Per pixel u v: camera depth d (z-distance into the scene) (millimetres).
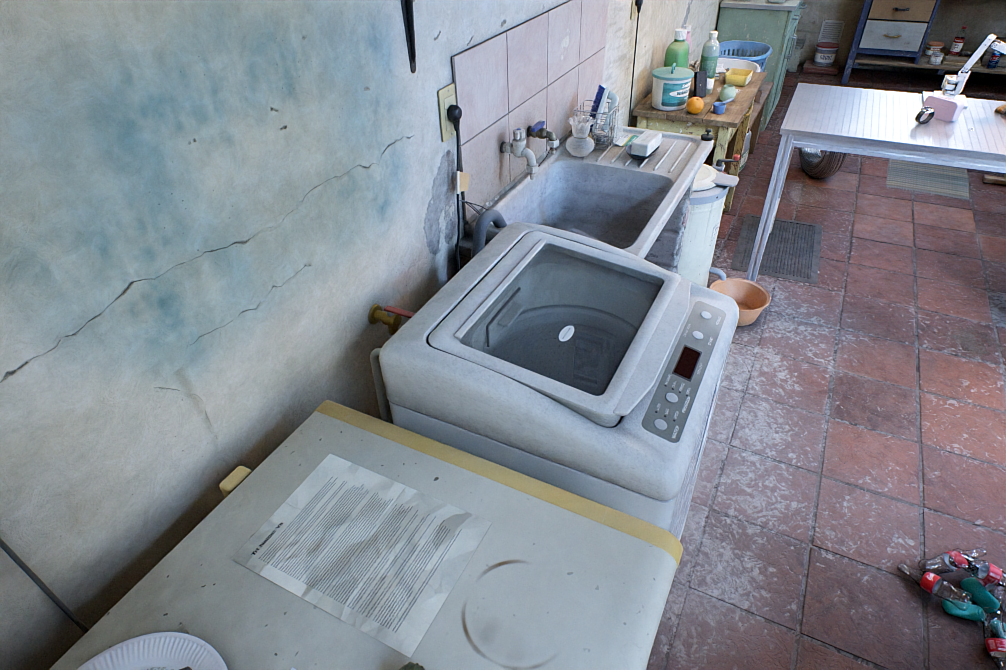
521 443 1040
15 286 707
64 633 881
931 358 2465
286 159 1023
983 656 1561
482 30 1466
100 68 728
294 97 1003
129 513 927
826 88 2784
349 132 1143
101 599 922
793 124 2439
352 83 1116
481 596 788
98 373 825
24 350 734
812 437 2158
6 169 669
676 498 979
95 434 844
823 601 1688
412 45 1230
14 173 677
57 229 731
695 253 2521
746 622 1651
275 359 1123
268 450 1171
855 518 1893
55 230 730
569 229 1975
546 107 1897
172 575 828
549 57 1816
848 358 2483
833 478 2018
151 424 921
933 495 1949
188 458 1001
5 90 650
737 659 1576
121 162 779
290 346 1150
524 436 1025
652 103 2728
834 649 1589
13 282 704
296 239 1092
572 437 973
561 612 768
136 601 800
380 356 1097
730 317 1245
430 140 1390
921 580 1686
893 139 2280
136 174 800
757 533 1863
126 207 800
